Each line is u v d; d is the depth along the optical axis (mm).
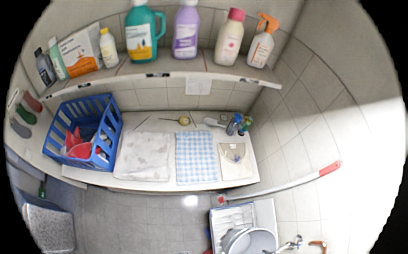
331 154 297
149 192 1159
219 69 425
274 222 547
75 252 466
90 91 573
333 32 183
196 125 830
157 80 638
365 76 121
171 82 666
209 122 853
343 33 140
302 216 378
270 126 694
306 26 300
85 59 291
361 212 102
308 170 405
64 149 435
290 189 498
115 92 642
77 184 916
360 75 141
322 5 151
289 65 484
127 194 1221
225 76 417
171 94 744
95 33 255
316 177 335
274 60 567
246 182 684
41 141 428
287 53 476
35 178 569
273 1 284
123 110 792
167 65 398
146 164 642
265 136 746
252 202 814
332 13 132
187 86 705
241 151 761
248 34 449
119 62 391
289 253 356
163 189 602
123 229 985
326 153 322
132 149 652
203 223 1209
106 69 363
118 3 234
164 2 298
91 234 787
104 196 1125
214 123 852
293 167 499
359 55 115
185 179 641
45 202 489
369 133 136
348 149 223
